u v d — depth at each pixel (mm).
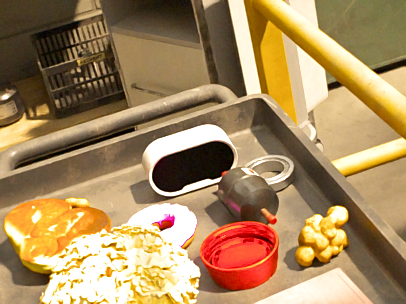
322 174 1184
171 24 2542
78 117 3039
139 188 1330
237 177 1177
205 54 2367
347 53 1239
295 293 1037
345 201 1118
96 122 1438
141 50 2580
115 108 3039
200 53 2389
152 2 2739
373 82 1140
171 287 984
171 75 2536
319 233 1055
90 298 961
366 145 2891
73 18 3427
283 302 1027
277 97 1646
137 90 2655
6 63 3431
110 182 1365
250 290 1062
